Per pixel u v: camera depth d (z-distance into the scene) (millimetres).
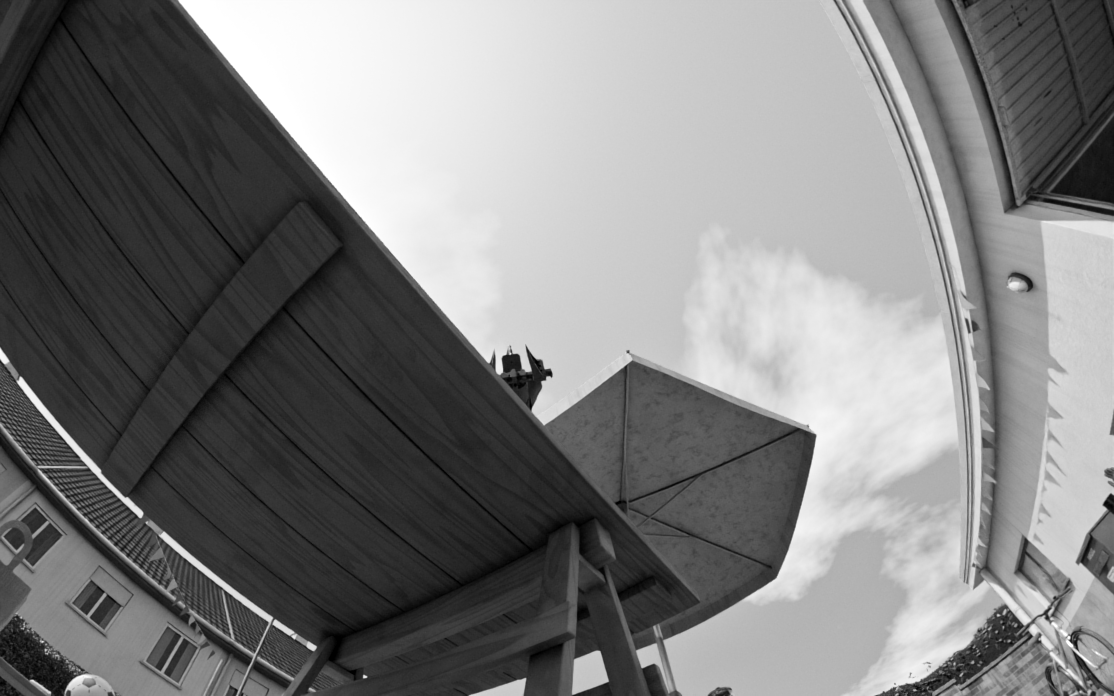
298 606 739
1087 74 1185
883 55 1682
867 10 1553
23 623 2563
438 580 690
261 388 549
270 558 684
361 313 510
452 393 550
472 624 649
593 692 501
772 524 2536
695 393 2142
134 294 495
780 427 2251
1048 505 2107
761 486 2453
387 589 703
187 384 526
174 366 516
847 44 1844
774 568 2649
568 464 592
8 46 292
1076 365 1501
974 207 1872
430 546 656
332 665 713
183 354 509
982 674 3095
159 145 421
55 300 494
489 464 592
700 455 2439
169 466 610
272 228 468
